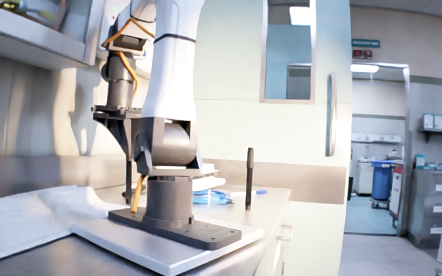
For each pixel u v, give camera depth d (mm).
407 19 3324
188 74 411
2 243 283
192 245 339
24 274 235
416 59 3303
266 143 1233
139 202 651
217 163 1284
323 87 1177
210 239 338
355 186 7226
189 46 409
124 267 297
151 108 390
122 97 614
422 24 3266
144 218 389
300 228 1190
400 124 6947
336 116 1112
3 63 476
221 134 1283
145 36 599
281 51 2576
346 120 1151
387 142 6992
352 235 3450
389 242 3108
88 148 761
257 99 1246
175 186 380
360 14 3496
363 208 5244
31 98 563
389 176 5160
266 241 425
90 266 287
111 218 426
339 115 1159
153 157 388
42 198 458
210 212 602
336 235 1151
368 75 6852
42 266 263
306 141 1192
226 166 1274
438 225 2717
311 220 1179
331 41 1169
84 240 365
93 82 761
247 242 395
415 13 3289
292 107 1208
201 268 314
